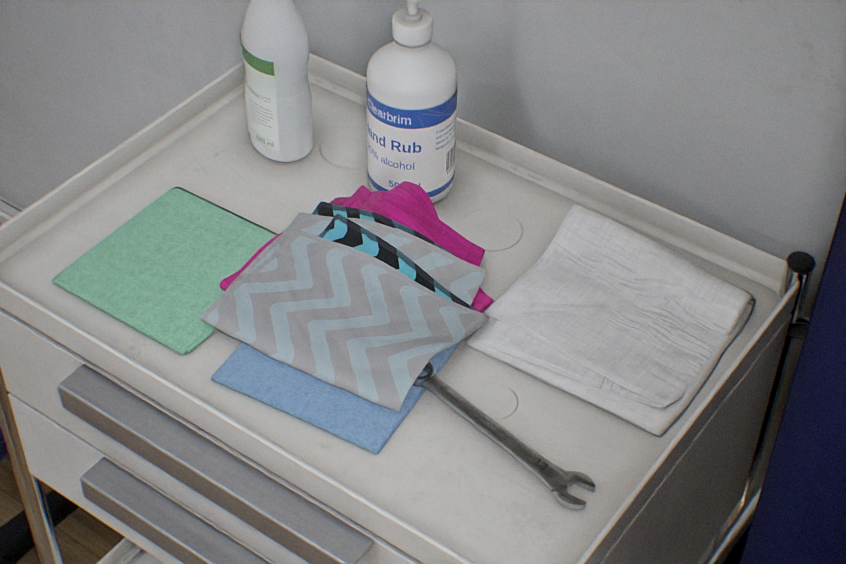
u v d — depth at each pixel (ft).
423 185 3.878
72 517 6.515
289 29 3.817
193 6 4.866
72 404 3.497
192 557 3.581
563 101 4.084
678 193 4.017
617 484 3.233
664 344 3.534
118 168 4.024
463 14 4.128
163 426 3.392
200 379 3.454
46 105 5.814
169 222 3.856
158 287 3.665
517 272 3.756
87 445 3.817
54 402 3.786
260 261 3.713
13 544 5.899
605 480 3.242
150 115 5.398
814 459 1.643
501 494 3.207
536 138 4.233
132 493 3.696
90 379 3.501
